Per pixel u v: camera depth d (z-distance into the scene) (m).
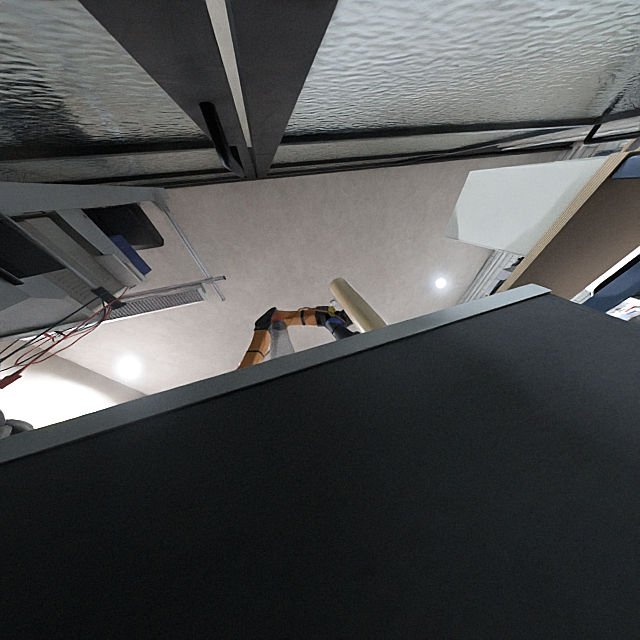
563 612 0.076
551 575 0.083
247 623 0.080
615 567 0.083
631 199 0.294
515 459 0.116
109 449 0.142
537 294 0.251
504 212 0.363
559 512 0.097
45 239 0.466
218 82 0.143
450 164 1.593
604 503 0.098
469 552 0.090
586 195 0.259
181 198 1.194
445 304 3.322
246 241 1.504
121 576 0.093
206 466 0.128
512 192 0.344
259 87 0.156
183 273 1.522
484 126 0.461
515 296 0.252
